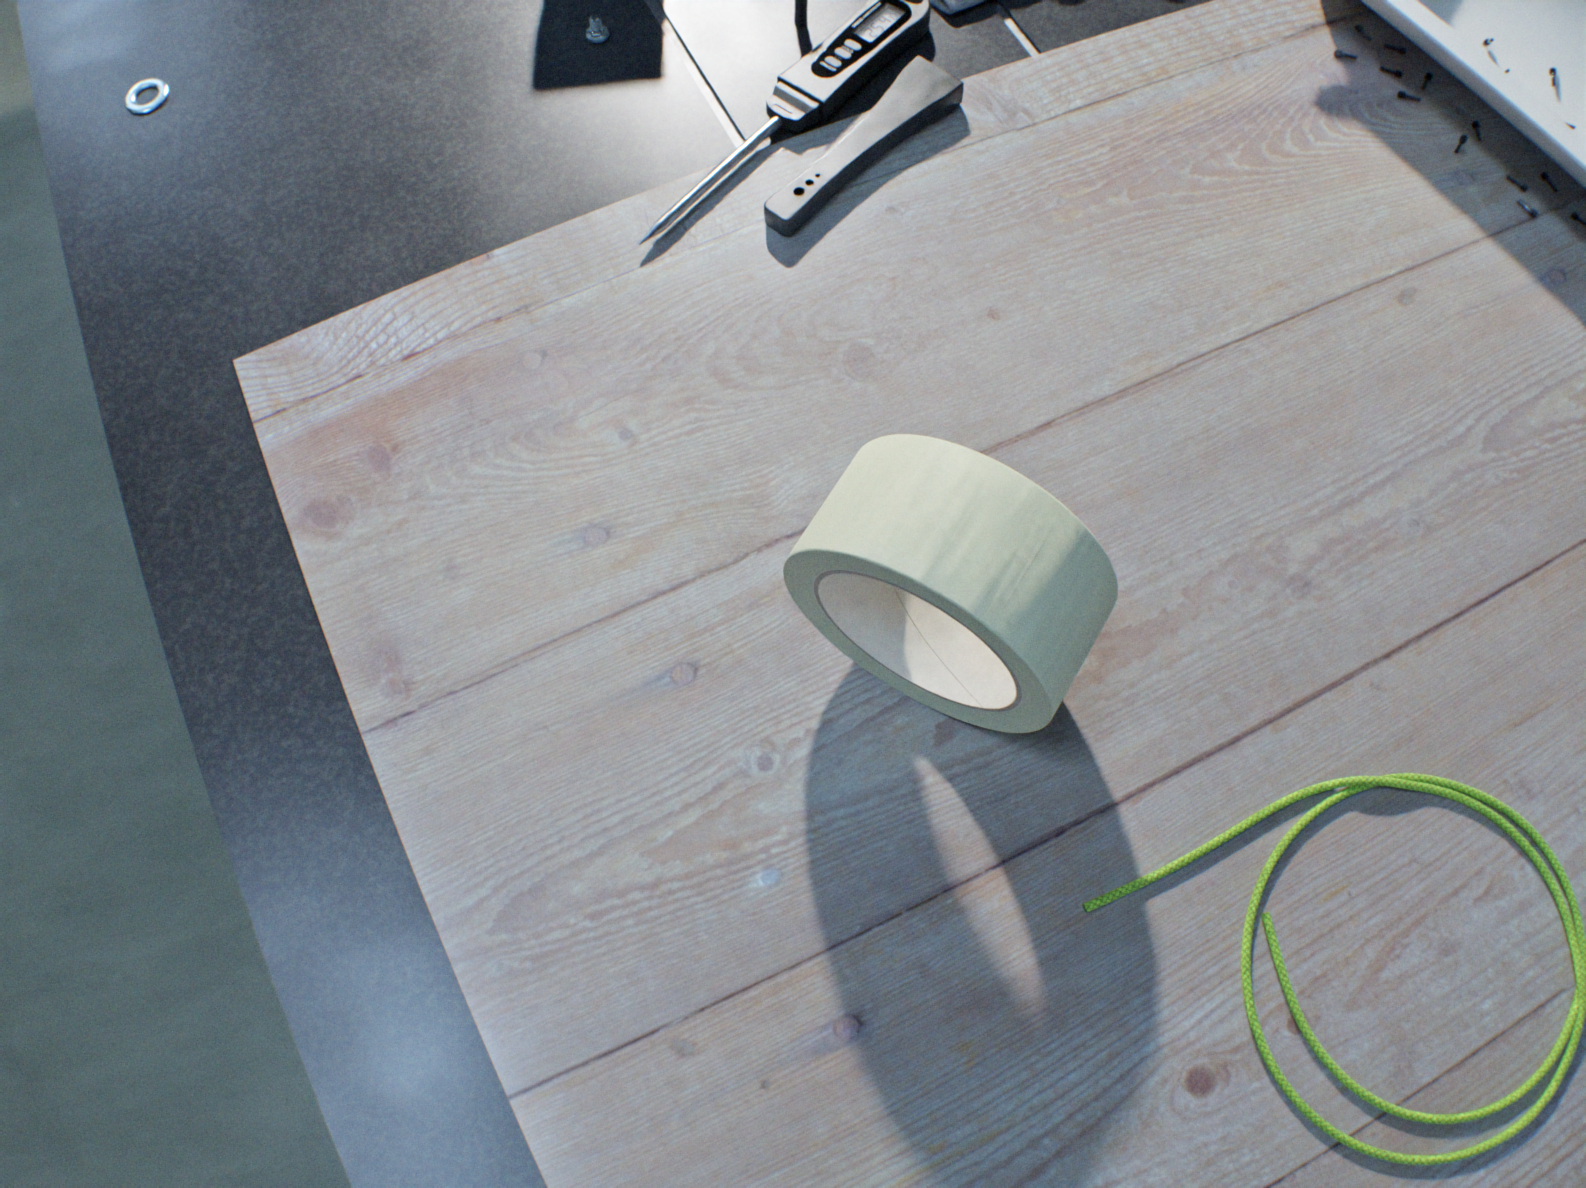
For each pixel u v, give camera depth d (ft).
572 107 1.967
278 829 1.543
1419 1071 1.450
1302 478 1.743
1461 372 1.816
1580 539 1.719
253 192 1.904
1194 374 1.800
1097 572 1.383
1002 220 1.891
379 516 1.697
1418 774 1.578
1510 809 1.560
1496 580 1.692
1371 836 1.559
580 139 1.943
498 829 1.547
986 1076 1.450
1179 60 2.027
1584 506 1.739
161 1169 4.076
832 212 1.890
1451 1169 1.405
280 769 1.571
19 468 5.069
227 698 1.604
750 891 1.526
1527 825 1.552
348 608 1.648
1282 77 2.023
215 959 4.360
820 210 1.891
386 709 1.599
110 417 1.754
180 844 4.509
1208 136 1.967
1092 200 1.910
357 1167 1.398
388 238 1.870
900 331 1.815
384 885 1.522
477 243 1.867
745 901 1.521
